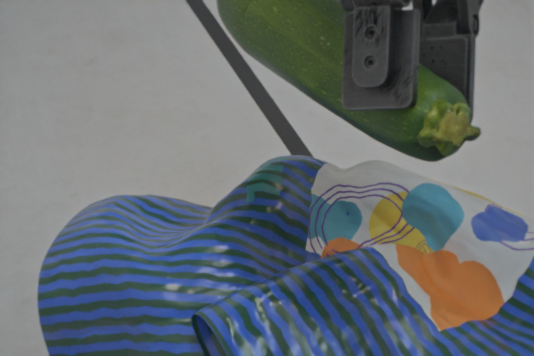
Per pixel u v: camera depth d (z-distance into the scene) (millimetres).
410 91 585
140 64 1202
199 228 742
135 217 774
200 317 699
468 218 742
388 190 761
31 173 1073
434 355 692
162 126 1123
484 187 1049
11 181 1065
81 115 1138
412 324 700
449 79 639
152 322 709
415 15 586
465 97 635
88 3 1292
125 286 718
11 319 936
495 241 736
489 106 1139
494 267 734
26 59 1211
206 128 1119
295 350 682
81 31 1249
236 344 678
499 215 751
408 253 740
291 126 1119
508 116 1127
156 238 755
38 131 1120
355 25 591
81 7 1286
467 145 1094
